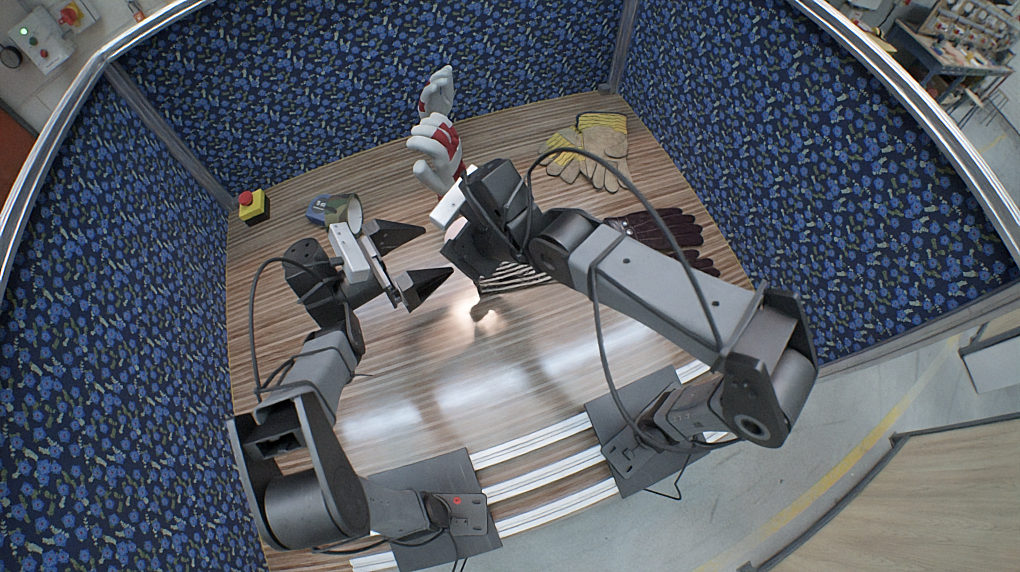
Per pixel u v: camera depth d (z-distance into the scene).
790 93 0.492
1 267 0.200
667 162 0.917
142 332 0.459
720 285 0.278
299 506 0.221
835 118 0.426
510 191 0.403
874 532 0.816
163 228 0.579
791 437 1.405
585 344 0.721
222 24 0.495
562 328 0.736
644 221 0.813
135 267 0.476
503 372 0.701
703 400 0.357
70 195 0.338
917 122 0.294
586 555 1.258
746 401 0.248
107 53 0.383
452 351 0.720
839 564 0.800
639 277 0.314
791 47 0.446
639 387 0.647
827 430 1.397
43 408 0.230
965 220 0.263
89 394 0.311
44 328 0.262
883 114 0.341
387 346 0.724
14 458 0.170
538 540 1.294
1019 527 0.339
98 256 0.388
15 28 0.460
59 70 0.708
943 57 1.684
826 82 0.414
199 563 0.371
